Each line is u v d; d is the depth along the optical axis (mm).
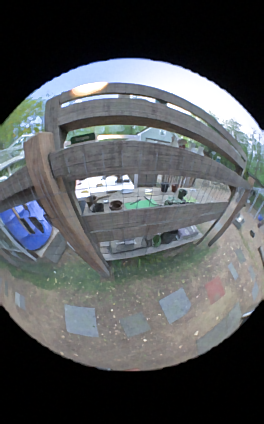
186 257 1247
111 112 202
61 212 287
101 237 666
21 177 165
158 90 132
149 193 1019
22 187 188
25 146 102
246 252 990
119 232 665
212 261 1112
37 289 651
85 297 801
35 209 721
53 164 194
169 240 1172
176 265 1164
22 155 644
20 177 163
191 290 840
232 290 565
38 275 823
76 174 340
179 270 1098
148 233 751
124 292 908
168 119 237
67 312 570
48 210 266
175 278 1012
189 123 243
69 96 96
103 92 129
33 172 166
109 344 318
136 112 214
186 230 1291
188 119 228
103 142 197
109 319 620
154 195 994
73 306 663
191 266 1116
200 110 175
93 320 576
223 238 1450
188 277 997
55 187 237
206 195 1117
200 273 1005
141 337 426
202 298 700
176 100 163
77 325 462
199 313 536
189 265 1139
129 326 557
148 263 1153
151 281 1016
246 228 1580
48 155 170
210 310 500
